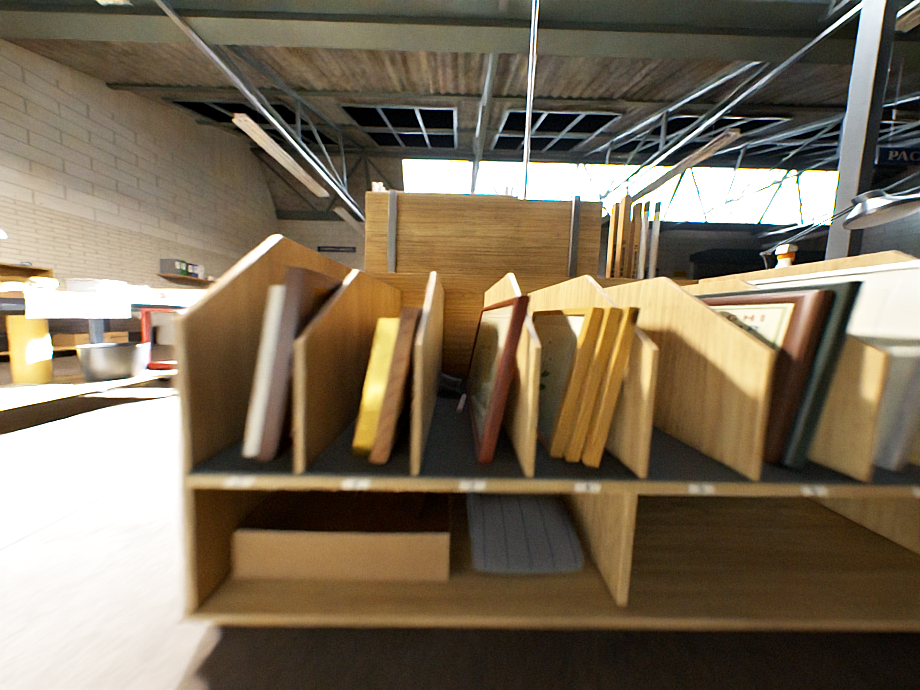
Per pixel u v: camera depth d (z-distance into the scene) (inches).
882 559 18.65
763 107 127.33
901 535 19.87
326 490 24.48
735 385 15.09
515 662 14.40
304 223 247.56
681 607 15.23
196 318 13.88
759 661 14.67
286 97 133.77
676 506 23.56
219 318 15.23
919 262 15.80
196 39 76.25
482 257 38.84
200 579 14.68
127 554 20.26
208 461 14.73
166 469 31.22
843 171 39.54
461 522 21.18
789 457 15.29
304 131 177.87
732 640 15.61
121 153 129.79
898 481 14.27
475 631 15.78
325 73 110.16
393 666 14.12
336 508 22.24
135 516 24.01
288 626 15.82
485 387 19.13
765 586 16.55
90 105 118.34
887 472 15.13
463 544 19.13
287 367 14.42
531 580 16.61
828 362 14.68
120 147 129.35
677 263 253.61
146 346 56.30
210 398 14.86
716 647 15.26
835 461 15.21
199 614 14.34
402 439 17.87
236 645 14.87
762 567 17.84
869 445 14.01
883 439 15.86
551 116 144.72
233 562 16.18
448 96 124.98
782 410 15.46
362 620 14.36
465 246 38.69
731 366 15.35
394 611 14.69
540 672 14.01
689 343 18.14
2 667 13.75
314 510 21.95
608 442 16.89
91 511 24.48
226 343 15.77
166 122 148.96
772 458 15.62
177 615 16.27
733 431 15.10
